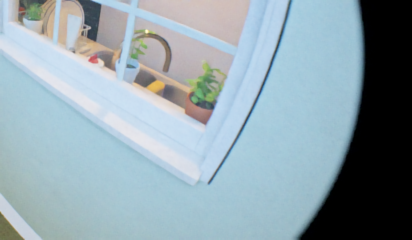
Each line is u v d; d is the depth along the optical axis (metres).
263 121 0.349
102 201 0.728
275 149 0.333
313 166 0.269
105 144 0.658
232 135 0.399
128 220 0.659
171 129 0.550
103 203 0.726
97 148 0.685
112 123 0.594
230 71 0.424
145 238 0.621
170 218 0.540
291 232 0.287
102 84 0.679
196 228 0.483
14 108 0.992
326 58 0.247
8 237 1.504
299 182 0.290
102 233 0.776
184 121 0.524
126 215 0.660
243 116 0.378
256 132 0.361
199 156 0.501
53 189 0.939
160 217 0.564
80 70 0.729
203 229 0.467
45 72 0.776
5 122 1.096
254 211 0.365
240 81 0.412
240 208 0.392
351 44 0.206
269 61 0.329
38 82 0.819
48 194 0.986
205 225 0.462
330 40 0.237
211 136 0.476
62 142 0.803
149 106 0.584
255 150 0.365
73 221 0.901
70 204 0.877
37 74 0.761
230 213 0.411
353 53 0.204
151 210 0.584
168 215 0.543
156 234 0.585
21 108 0.948
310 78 0.274
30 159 1.011
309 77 0.275
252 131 0.367
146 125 0.595
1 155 1.261
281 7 0.296
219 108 0.454
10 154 1.160
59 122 0.787
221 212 0.428
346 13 0.206
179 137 0.537
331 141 0.242
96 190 0.736
